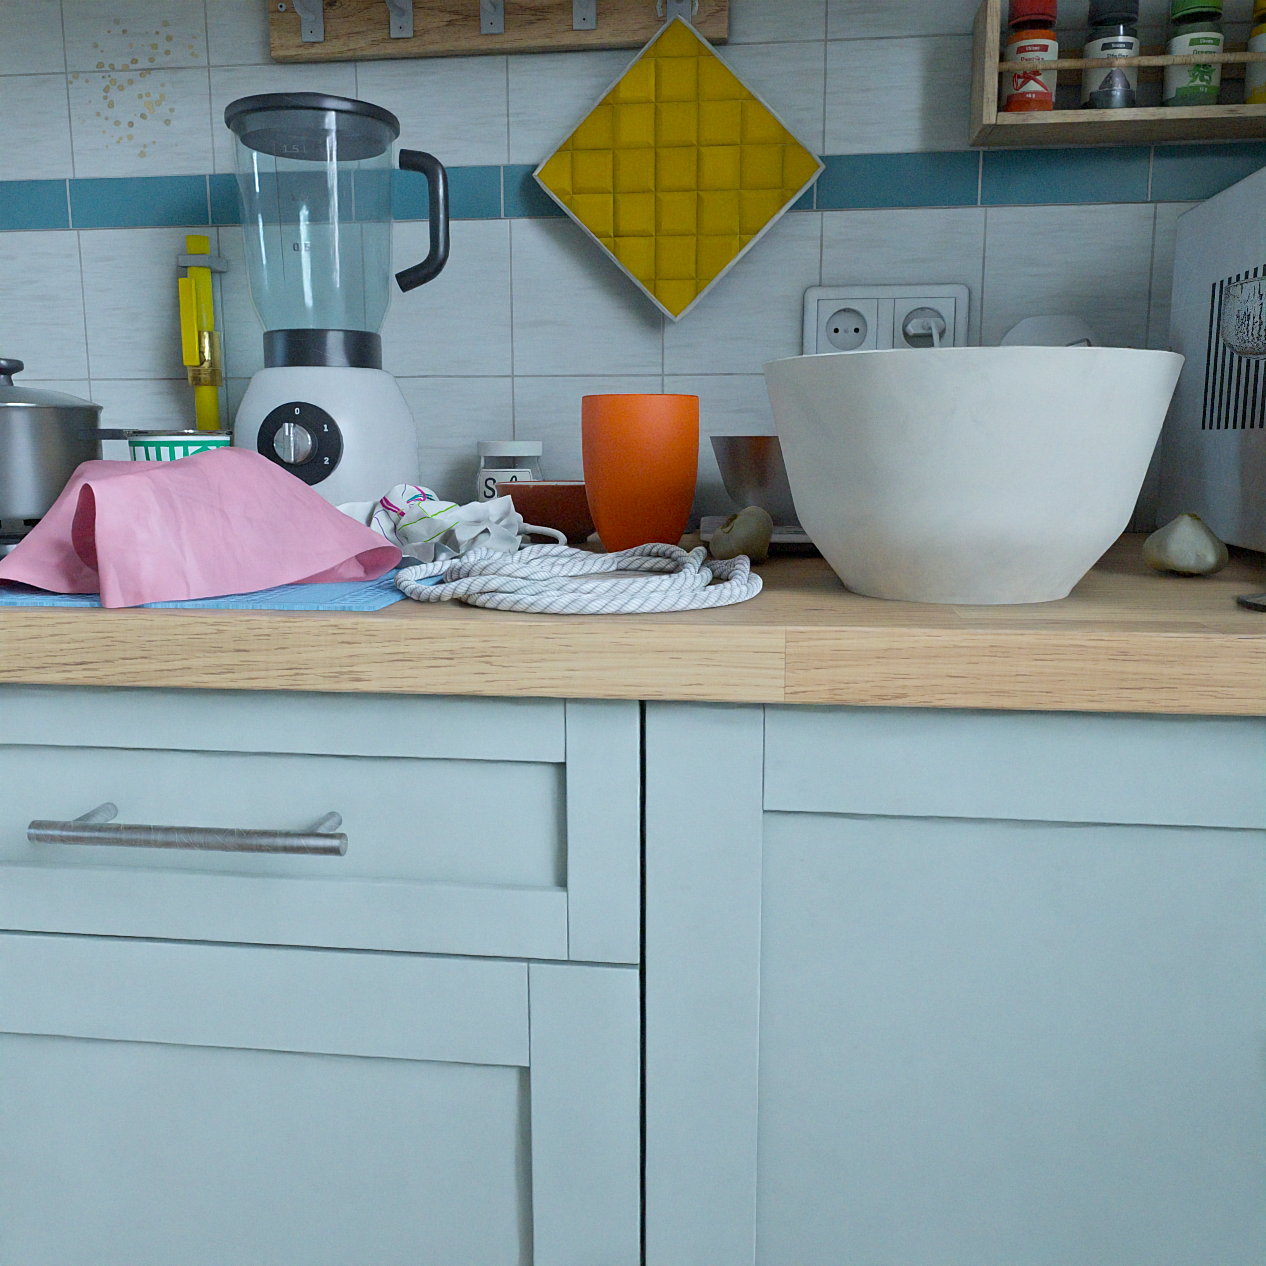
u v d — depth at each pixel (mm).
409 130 1142
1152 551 750
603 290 1143
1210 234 889
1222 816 571
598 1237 650
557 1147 644
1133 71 1007
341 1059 661
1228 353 848
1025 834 592
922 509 600
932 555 613
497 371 1169
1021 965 603
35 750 655
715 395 1146
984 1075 615
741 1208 636
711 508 1164
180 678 602
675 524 878
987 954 605
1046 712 574
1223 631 541
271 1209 683
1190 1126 606
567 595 604
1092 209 1076
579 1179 646
